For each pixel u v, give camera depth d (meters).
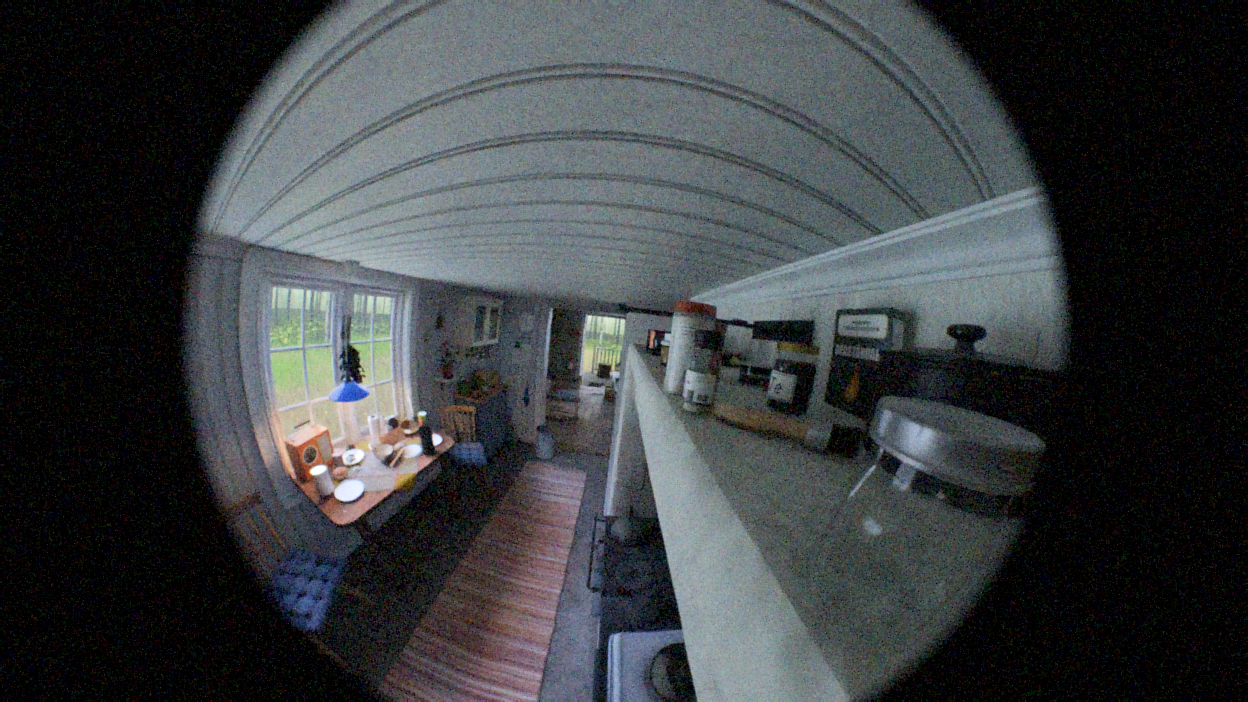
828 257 0.347
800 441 0.171
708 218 0.372
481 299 2.215
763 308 0.717
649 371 0.528
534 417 2.950
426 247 0.612
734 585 0.057
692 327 0.341
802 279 0.479
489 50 0.070
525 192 0.326
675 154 0.215
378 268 0.919
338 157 0.105
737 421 0.225
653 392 0.379
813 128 0.112
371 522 0.705
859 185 0.147
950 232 0.093
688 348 0.343
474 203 0.347
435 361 1.813
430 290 1.642
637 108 0.150
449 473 1.246
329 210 0.206
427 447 1.095
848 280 0.331
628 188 0.310
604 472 2.564
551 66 0.100
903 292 0.206
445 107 0.114
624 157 0.233
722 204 0.309
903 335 0.193
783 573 0.050
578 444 3.187
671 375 0.360
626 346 1.704
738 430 0.222
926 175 0.075
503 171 0.256
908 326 0.197
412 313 1.431
